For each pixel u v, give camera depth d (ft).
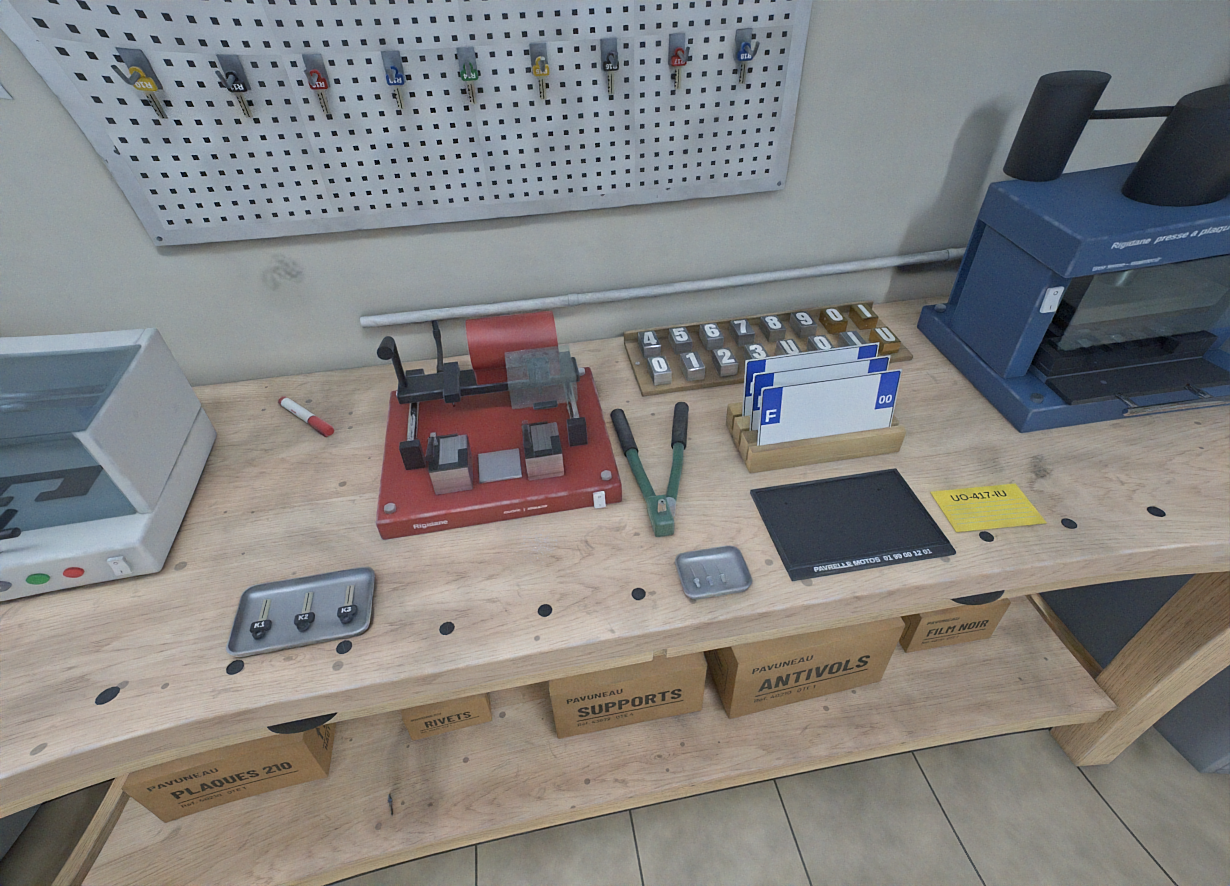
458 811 4.214
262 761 4.100
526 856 4.734
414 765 4.425
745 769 4.363
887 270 4.428
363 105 3.196
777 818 4.880
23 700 2.625
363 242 3.664
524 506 3.130
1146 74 3.930
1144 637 4.383
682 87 3.406
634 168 3.621
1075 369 3.588
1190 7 3.770
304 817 4.228
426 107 3.249
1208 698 4.991
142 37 2.933
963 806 4.944
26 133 3.148
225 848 4.151
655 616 2.772
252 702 2.544
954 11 3.488
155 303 3.679
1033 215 3.282
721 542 3.055
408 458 3.218
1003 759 5.181
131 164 3.201
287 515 3.238
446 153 3.398
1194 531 3.079
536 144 3.449
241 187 3.331
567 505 3.181
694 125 3.537
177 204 3.333
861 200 4.063
